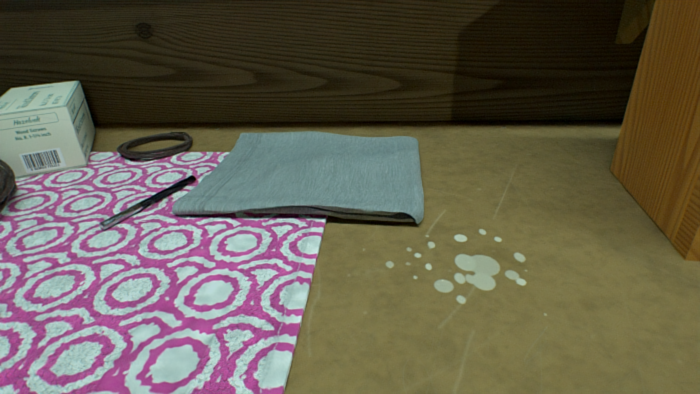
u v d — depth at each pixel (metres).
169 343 0.203
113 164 0.408
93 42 0.489
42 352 0.202
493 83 0.468
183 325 0.214
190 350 0.199
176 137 0.474
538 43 0.444
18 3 0.477
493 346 0.199
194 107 0.514
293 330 0.208
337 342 0.205
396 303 0.228
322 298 0.233
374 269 0.254
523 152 0.405
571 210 0.306
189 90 0.505
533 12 0.431
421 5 0.438
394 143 0.402
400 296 0.232
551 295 0.228
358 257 0.266
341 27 0.456
